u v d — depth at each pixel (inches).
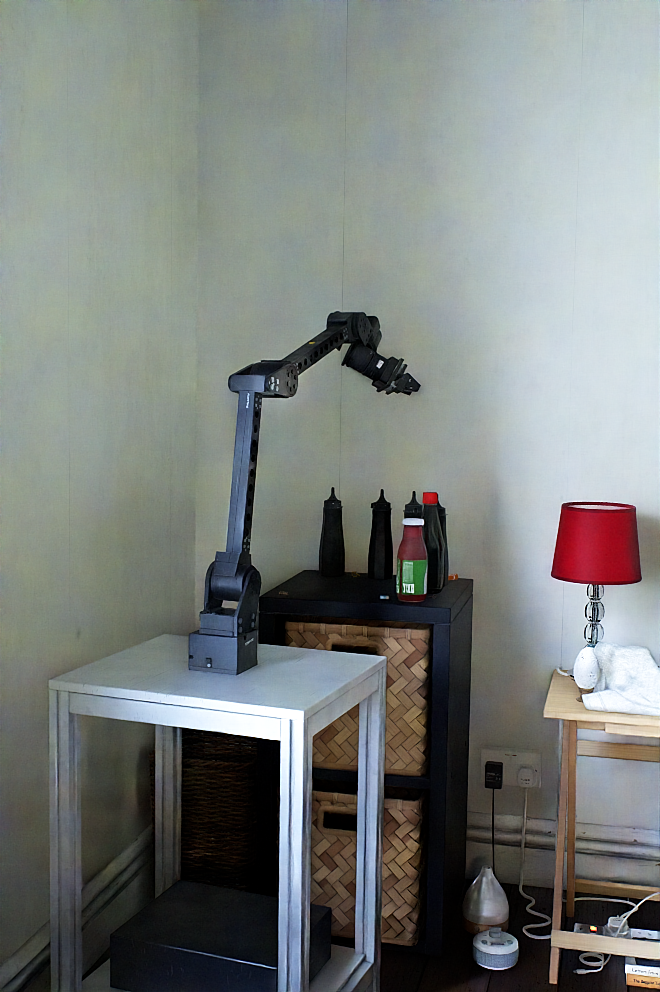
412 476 119.31
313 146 118.68
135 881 110.64
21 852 90.85
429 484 118.98
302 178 119.22
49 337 92.07
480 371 116.83
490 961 102.17
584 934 101.07
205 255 122.25
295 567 122.97
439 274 116.91
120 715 81.27
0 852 87.71
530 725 118.77
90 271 98.60
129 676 84.27
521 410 116.24
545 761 118.74
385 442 119.64
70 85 93.87
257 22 118.88
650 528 114.40
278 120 119.26
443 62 115.03
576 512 105.50
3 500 86.19
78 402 97.36
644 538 114.62
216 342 122.80
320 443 121.20
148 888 113.83
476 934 108.23
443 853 103.25
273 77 118.99
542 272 114.62
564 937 101.28
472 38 114.20
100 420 101.56
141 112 107.48
